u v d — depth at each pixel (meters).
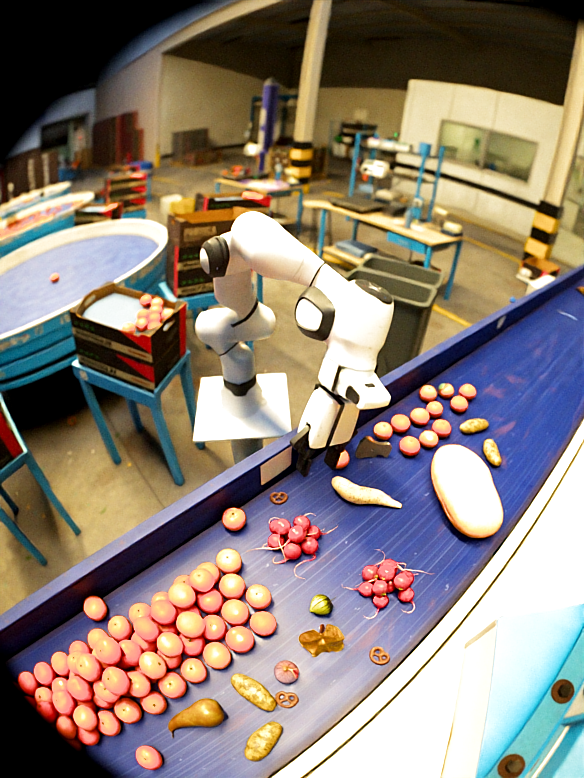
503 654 0.476
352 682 0.654
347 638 0.726
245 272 1.006
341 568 0.848
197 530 0.843
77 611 0.620
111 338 1.420
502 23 5.522
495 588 0.722
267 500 0.954
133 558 0.708
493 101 5.554
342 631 0.736
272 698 0.585
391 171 5.287
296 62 11.928
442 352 1.355
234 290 1.025
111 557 0.651
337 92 11.777
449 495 0.945
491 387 1.424
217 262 0.835
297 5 5.964
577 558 0.786
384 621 0.764
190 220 2.085
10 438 1.104
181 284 2.046
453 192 7.241
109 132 11.152
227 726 0.538
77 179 10.460
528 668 0.459
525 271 2.465
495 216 6.924
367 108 11.476
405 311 2.089
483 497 0.943
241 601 0.719
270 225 0.752
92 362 1.535
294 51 11.617
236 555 0.788
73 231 2.680
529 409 1.360
